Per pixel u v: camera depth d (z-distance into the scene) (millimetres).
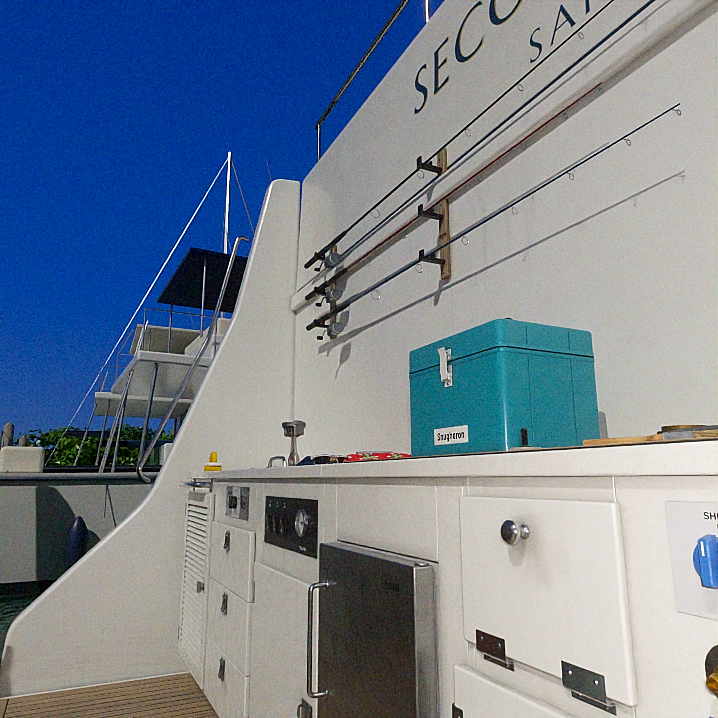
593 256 1385
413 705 854
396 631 914
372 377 2370
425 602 885
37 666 2470
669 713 546
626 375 1273
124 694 2398
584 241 1415
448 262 1925
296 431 2139
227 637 1880
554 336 1151
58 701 2325
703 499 535
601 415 1323
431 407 1276
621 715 592
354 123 2840
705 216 1141
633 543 597
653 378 1212
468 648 820
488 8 1895
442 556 893
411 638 874
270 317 3232
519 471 737
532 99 1631
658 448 565
